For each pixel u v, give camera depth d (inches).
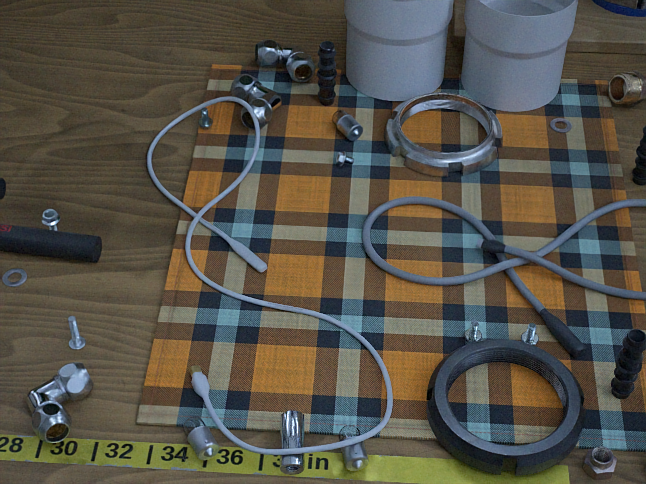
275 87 41.46
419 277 34.87
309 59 41.09
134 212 37.30
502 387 32.37
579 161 38.79
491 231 36.54
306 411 31.81
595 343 33.45
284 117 40.33
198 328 33.82
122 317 34.28
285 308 34.18
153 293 34.93
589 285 34.69
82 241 35.31
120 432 31.49
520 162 38.75
